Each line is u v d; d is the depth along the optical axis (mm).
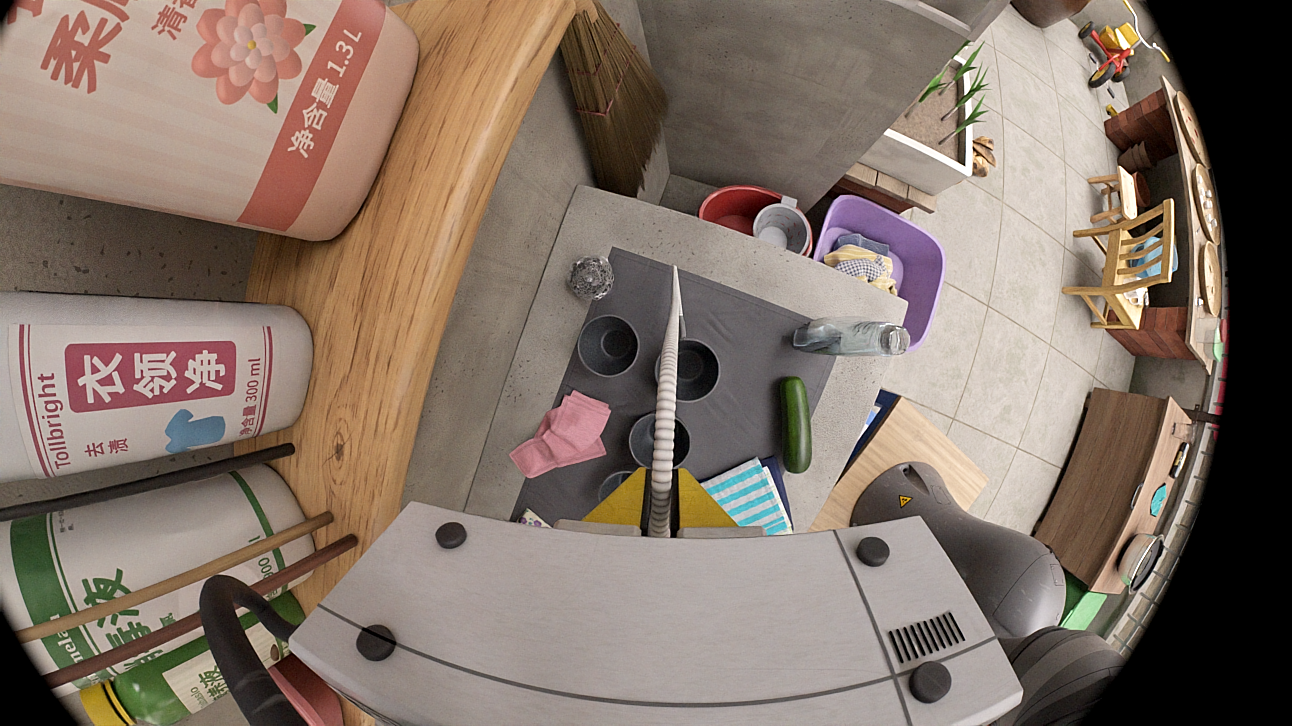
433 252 125
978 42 816
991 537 244
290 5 66
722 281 523
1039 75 676
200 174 69
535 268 583
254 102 73
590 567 51
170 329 80
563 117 472
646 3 502
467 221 129
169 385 78
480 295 463
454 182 123
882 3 278
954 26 214
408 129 132
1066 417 697
